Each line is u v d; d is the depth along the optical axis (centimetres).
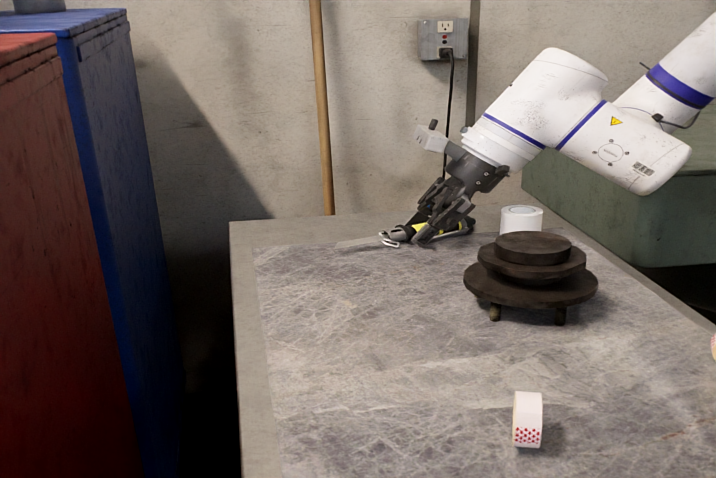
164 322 165.2
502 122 100.3
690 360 75.3
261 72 174.1
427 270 99.2
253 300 91.2
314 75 169.1
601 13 179.8
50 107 80.8
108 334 99.7
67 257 81.3
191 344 204.4
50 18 119.0
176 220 187.5
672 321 83.6
